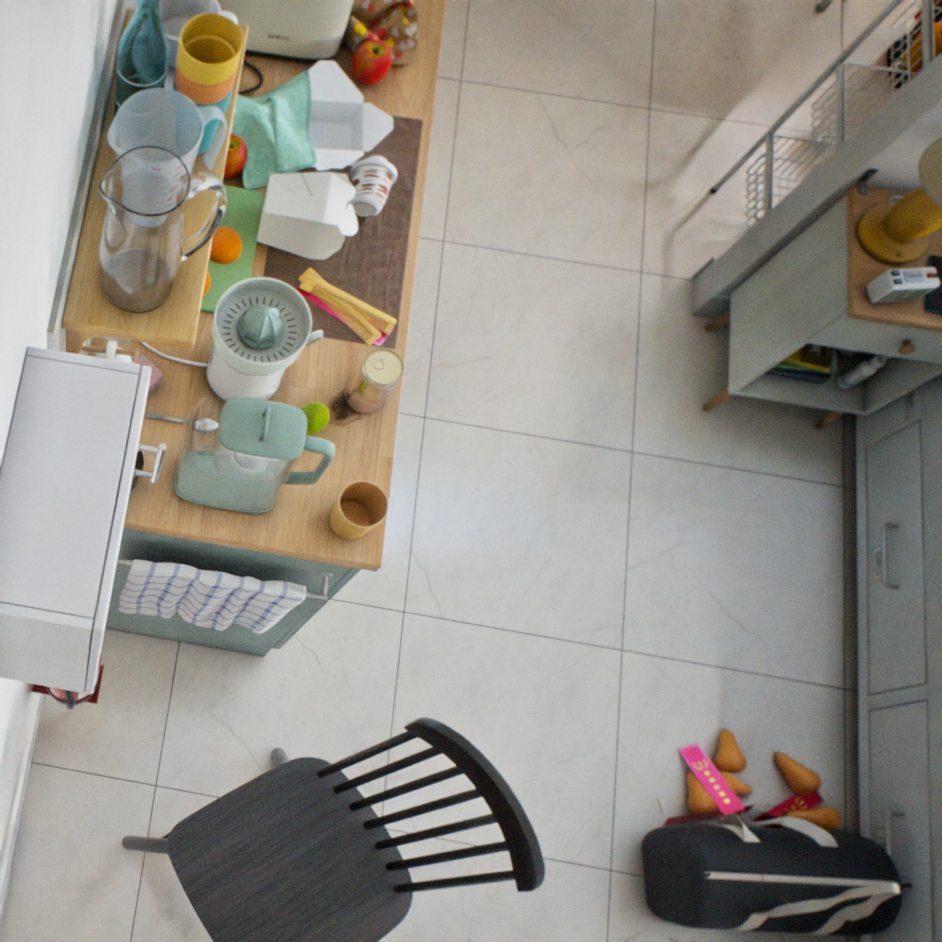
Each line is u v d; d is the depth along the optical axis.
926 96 2.034
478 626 2.549
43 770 2.461
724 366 2.728
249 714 2.494
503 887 2.388
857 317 2.153
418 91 1.939
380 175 1.801
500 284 2.794
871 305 2.145
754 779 2.450
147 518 1.723
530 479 2.648
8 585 0.932
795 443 2.671
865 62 2.974
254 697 2.505
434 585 2.576
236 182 1.890
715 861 2.167
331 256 1.849
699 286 2.751
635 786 2.447
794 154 2.896
